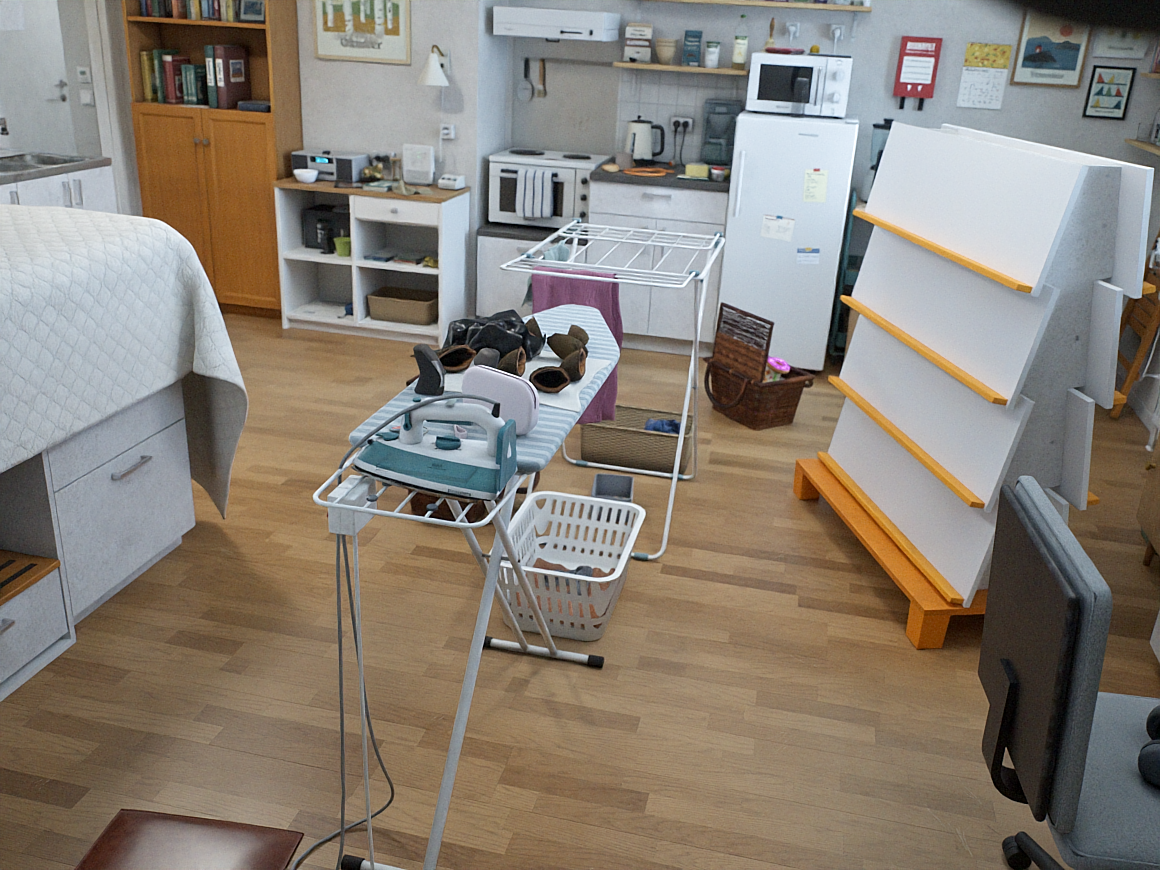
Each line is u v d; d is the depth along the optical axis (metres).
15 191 4.121
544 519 3.230
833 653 2.863
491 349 1.996
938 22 5.021
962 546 2.915
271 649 2.740
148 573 3.067
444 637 2.835
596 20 4.991
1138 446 4.486
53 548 2.601
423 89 5.222
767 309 5.063
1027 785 1.632
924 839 2.216
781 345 5.111
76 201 4.501
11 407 2.325
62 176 4.398
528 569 2.765
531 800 2.263
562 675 2.700
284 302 5.381
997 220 2.726
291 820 2.171
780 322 5.071
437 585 3.090
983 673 1.910
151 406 2.903
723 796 2.307
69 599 2.672
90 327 2.547
